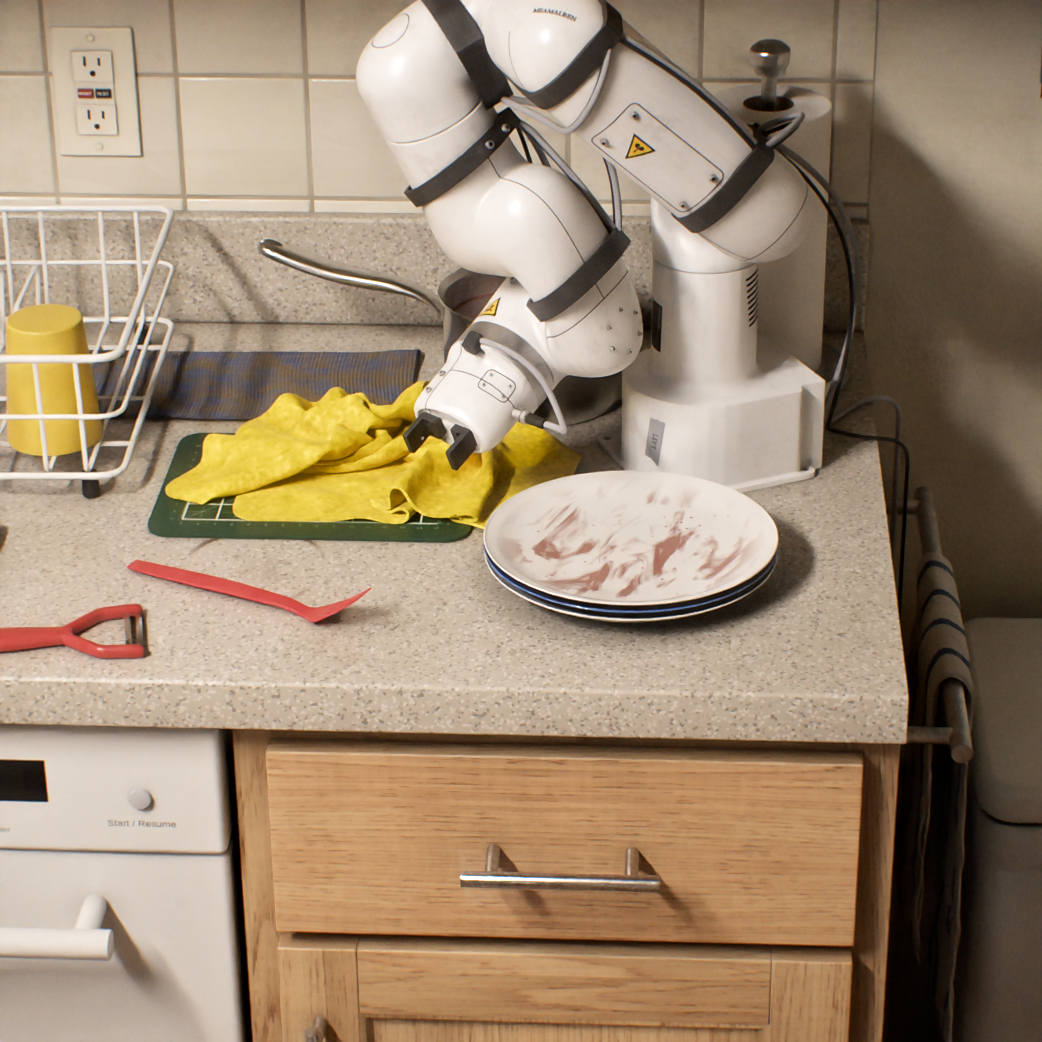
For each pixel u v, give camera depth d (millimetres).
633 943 2022
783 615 1980
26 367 2140
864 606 1991
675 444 2134
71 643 1942
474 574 2039
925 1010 2773
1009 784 2274
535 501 2081
